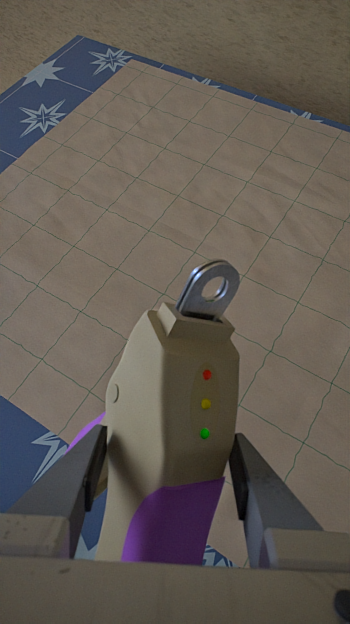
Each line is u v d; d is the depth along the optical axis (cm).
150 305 46.4
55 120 63.0
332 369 41.8
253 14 64.3
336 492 36.3
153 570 8.8
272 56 67.6
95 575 8.6
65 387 42.1
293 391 40.8
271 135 59.1
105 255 50.0
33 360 43.7
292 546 10.4
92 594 8.2
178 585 8.5
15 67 110.9
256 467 14.1
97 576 8.6
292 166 55.9
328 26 59.5
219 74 75.9
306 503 36.0
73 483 12.5
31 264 49.7
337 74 63.8
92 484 13.4
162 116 62.2
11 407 41.4
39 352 44.2
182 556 14.5
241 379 41.6
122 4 76.8
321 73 65.1
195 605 8.2
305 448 38.2
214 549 34.7
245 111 61.9
